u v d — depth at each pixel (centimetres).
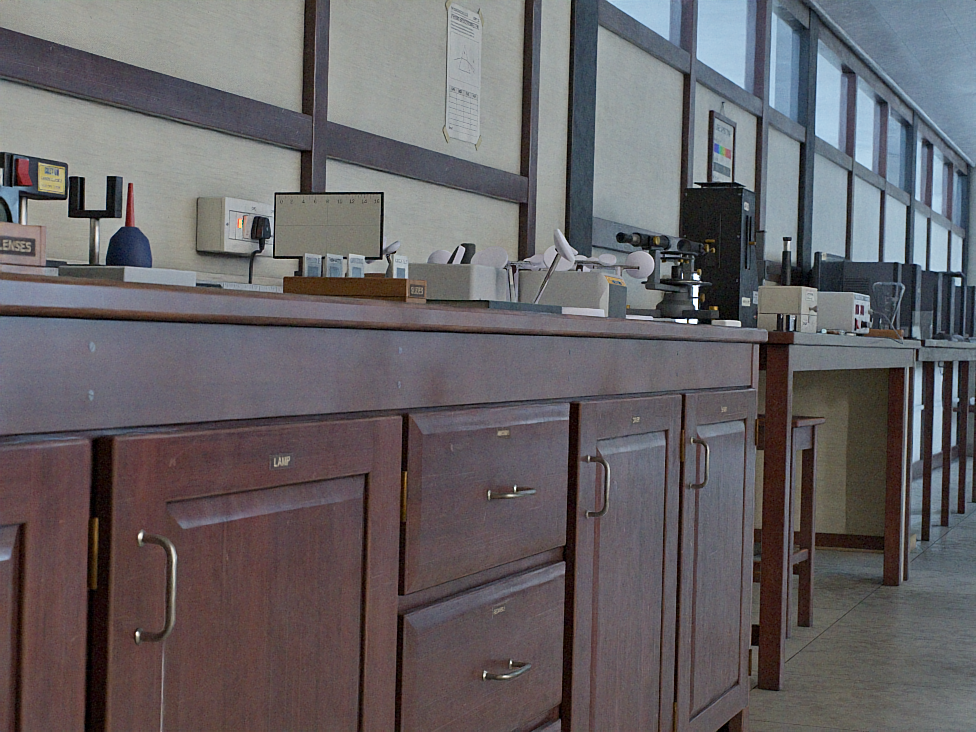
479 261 332.5
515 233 444.7
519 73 444.0
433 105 392.7
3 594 129.8
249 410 167.0
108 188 209.1
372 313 187.6
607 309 290.8
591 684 267.5
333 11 344.7
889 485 631.2
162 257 288.6
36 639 133.9
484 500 222.0
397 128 374.8
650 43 546.4
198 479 155.7
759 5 699.5
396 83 373.6
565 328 248.4
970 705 422.0
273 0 321.6
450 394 214.1
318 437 177.7
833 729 390.9
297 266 333.5
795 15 753.9
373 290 210.0
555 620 249.7
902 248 1096.6
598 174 508.1
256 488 166.2
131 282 144.9
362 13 357.0
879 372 652.5
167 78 284.2
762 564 433.8
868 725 396.2
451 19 400.5
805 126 783.0
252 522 165.0
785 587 435.4
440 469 208.0
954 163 1325.7
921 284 907.2
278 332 172.0
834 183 867.2
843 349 505.5
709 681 337.1
